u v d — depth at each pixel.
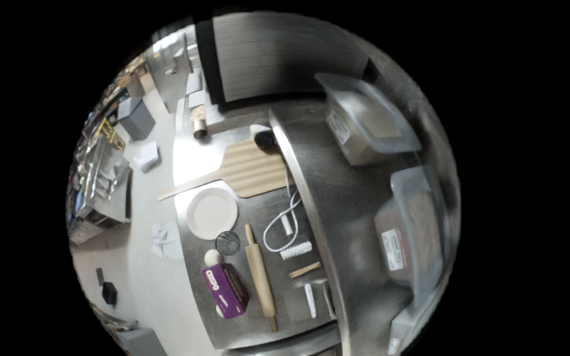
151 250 1.511
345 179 0.248
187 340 1.233
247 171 0.755
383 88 0.240
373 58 0.098
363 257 0.213
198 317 1.333
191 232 0.683
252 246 0.614
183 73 1.348
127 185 1.745
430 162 0.197
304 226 0.694
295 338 0.569
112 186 1.222
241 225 0.694
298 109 0.294
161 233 1.528
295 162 0.257
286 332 0.562
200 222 0.695
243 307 0.425
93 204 0.888
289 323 0.575
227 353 0.526
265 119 0.339
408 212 0.151
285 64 0.239
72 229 0.748
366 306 0.190
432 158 0.185
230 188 0.741
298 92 0.342
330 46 0.180
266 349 0.527
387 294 0.192
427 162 0.208
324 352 0.440
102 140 0.983
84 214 0.792
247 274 0.637
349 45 0.160
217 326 0.567
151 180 1.756
